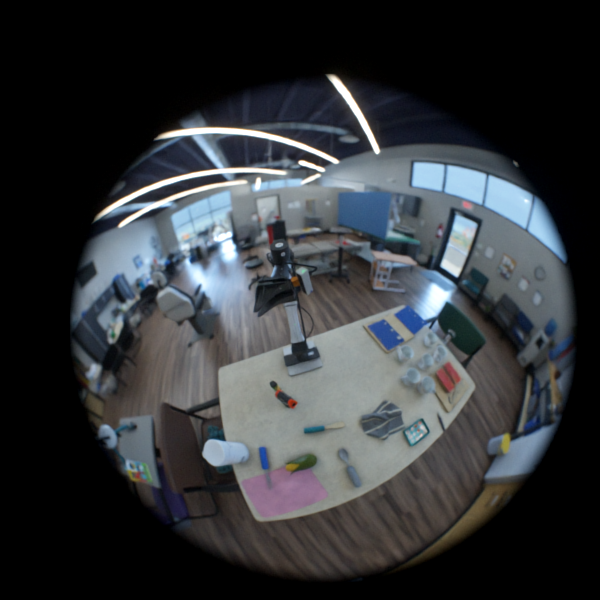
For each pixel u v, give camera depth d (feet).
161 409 1.356
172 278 13.631
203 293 5.905
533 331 2.930
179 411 1.838
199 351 5.499
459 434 2.890
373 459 1.487
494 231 4.090
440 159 3.888
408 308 3.377
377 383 2.327
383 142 6.592
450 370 2.207
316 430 1.768
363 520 1.559
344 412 2.023
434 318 3.885
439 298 8.329
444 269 10.698
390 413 1.881
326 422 1.923
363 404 2.096
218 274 11.277
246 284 9.353
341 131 4.786
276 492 1.119
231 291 8.869
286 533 1.180
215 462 0.907
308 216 17.338
